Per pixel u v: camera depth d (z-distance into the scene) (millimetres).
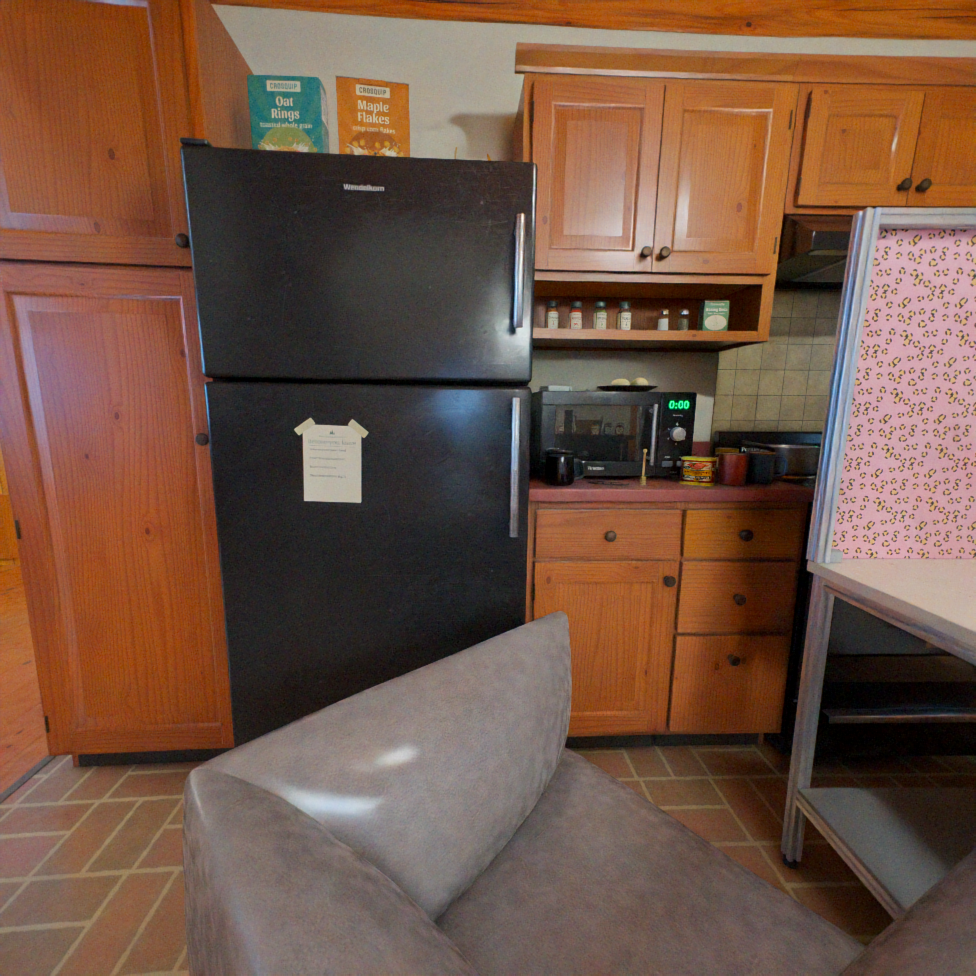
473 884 690
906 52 1815
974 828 1094
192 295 1247
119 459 1307
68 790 1460
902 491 1117
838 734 1540
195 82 1185
